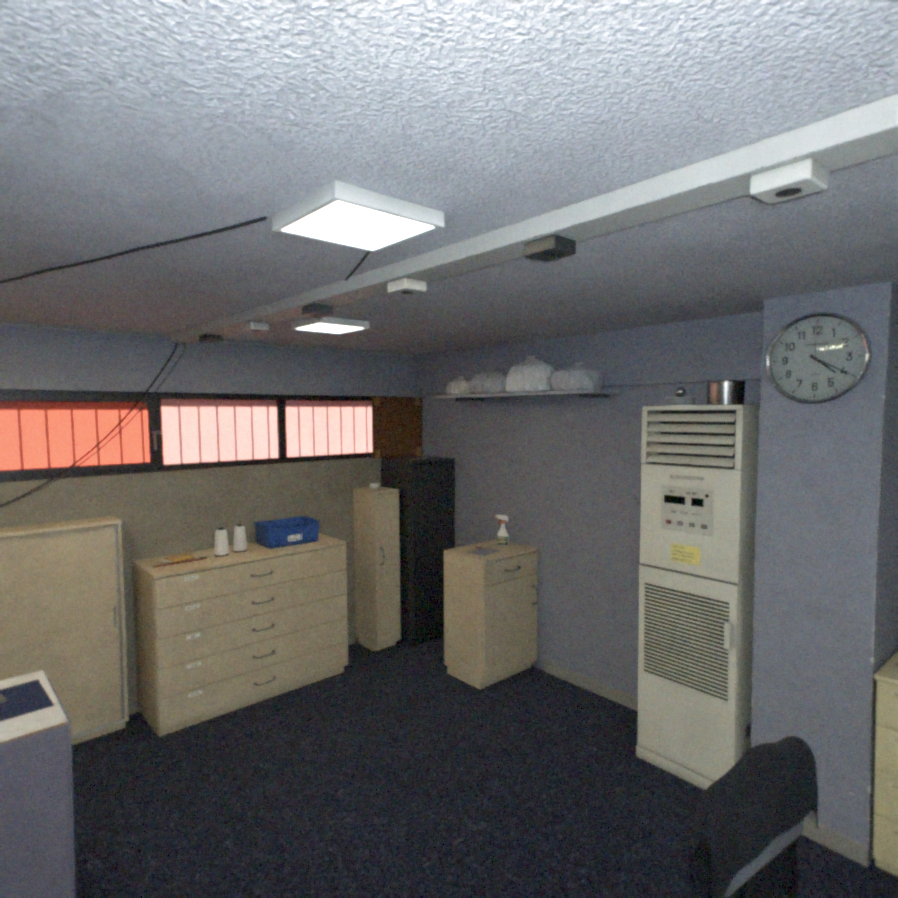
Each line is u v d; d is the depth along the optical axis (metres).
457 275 2.090
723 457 2.927
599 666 3.868
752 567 2.845
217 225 1.531
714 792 1.303
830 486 2.476
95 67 0.845
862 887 2.364
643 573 3.101
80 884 2.396
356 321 3.082
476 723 3.524
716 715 2.858
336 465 4.556
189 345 3.801
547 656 4.195
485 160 1.141
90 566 3.348
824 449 2.484
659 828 2.659
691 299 2.593
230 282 2.194
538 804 2.812
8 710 2.165
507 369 4.220
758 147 1.076
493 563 3.896
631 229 1.582
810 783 1.458
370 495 4.480
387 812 2.763
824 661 2.533
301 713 3.660
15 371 3.229
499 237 1.554
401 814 2.749
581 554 3.923
